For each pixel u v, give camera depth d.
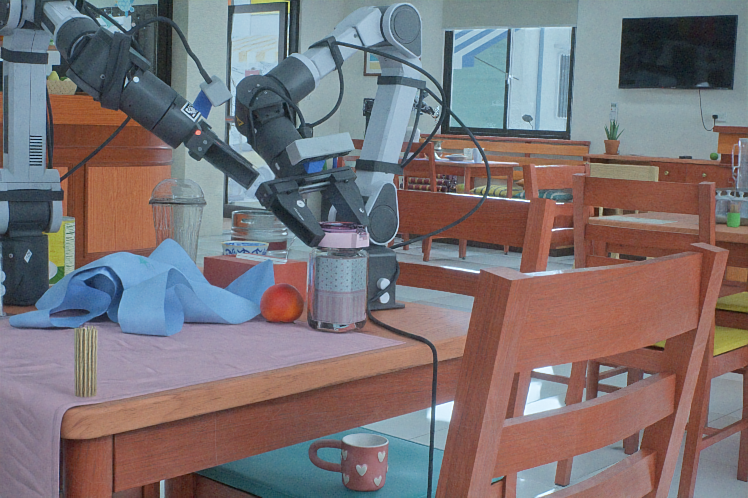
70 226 1.721
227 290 1.615
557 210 3.926
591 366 3.526
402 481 1.758
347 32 1.547
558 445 1.006
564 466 3.191
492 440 0.925
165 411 1.063
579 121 9.311
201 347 1.285
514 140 9.678
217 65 9.538
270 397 1.171
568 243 9.144
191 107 1.327
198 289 1.472
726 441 3.729
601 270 0.985
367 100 9.377
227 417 1.186
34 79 1.528
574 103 9.330
